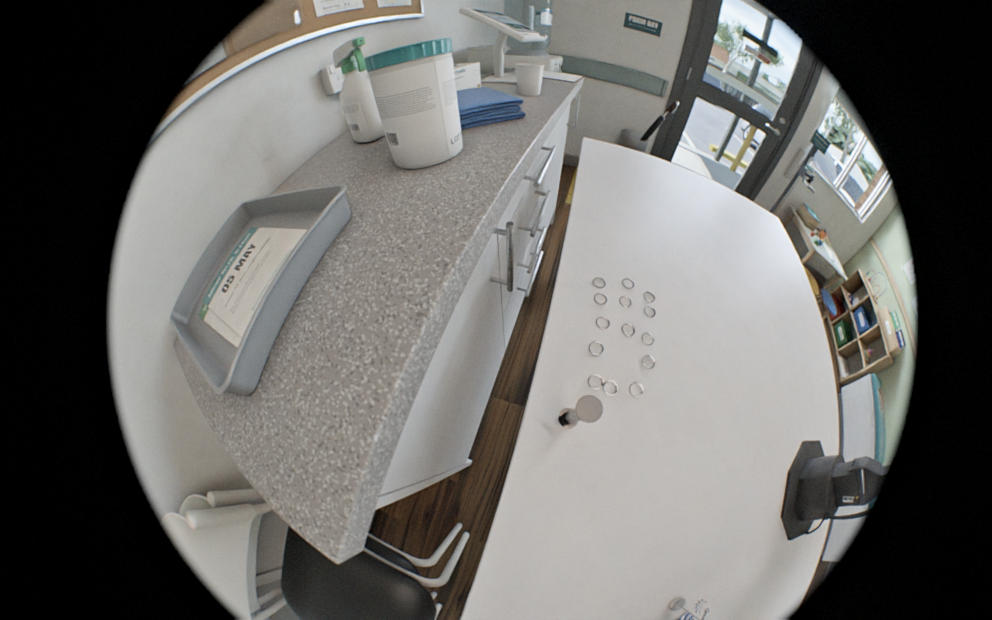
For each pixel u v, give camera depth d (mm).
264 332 156
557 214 1544
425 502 821
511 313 854
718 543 188
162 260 118
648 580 181
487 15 338
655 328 347
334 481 126
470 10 313
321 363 165
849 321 930
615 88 1164
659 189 524
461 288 232
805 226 1001
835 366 981
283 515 104
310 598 213
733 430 267
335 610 213
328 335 176
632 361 324
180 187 112
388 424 156
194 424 198
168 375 147
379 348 172
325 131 371
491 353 696
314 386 156
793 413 262
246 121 179
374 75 163
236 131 171
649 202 492
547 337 341
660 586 172
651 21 610
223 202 216
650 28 661
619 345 335
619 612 159
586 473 260
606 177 531
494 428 972
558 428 287
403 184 269
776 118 693
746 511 202
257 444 128
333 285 199
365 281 200
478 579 196
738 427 268
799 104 457
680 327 347
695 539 200
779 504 190
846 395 740
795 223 1114
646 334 342
